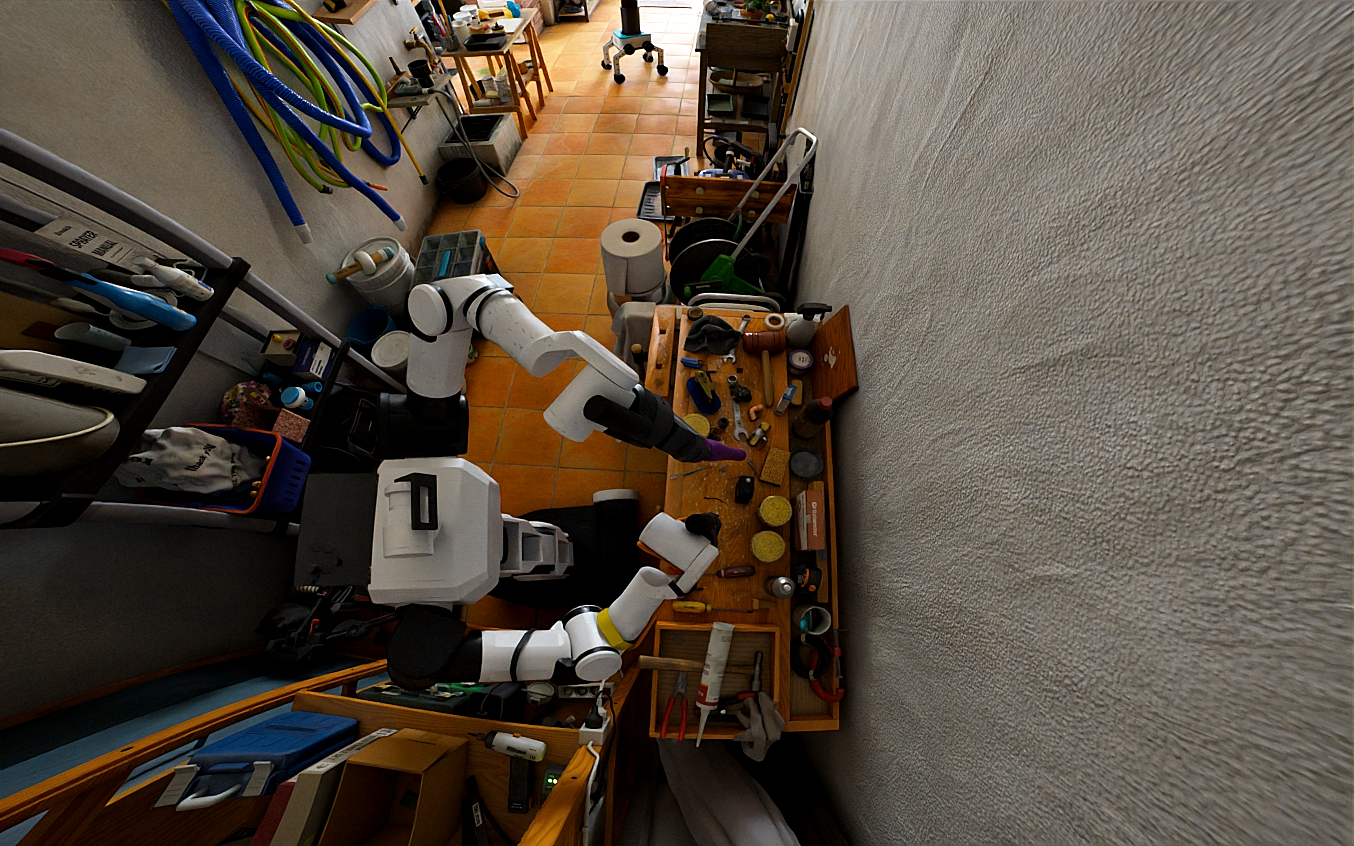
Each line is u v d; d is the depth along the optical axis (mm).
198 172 1237
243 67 1181
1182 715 295
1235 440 282
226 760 684
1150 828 312
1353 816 230
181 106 1196
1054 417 496
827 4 1572
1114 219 394
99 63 1077
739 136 3184
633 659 1777
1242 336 278
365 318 2111
